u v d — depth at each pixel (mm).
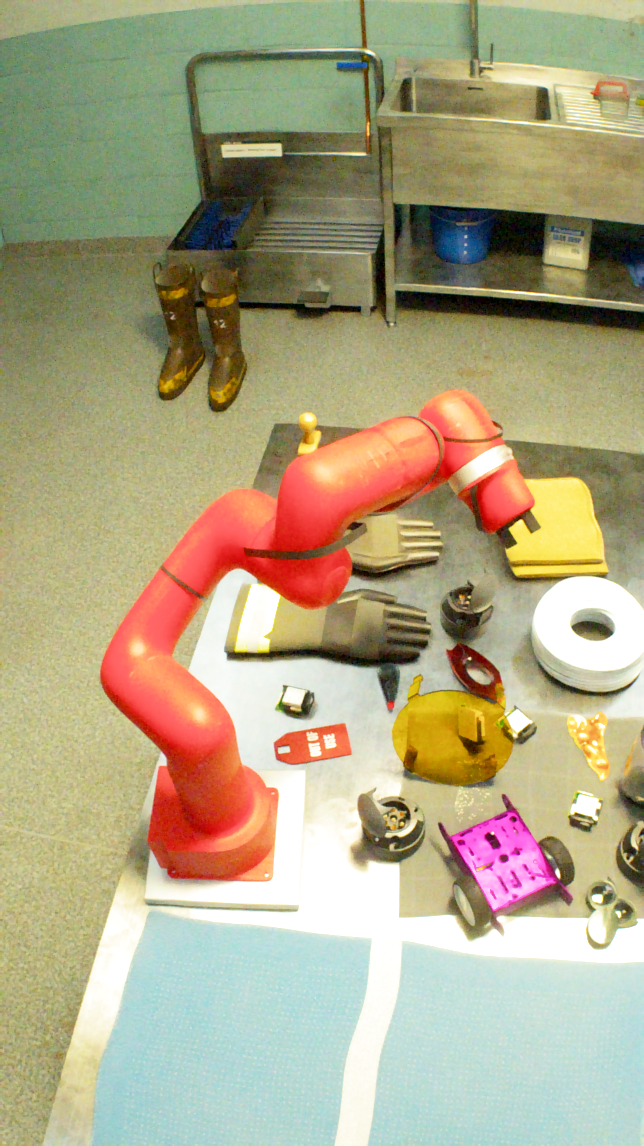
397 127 2835
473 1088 880
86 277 3971
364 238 3605
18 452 3109
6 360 3539
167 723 895
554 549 1371
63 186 3855
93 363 3456
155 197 3844
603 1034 906
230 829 1022
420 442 928
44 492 2949
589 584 1292
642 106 2918
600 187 2843
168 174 3745
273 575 918
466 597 1316
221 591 1405
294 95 3374
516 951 994
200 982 988
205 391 3264
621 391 3134
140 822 1142
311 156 3548
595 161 2773
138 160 3709
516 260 3423
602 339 3367
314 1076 904
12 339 3651
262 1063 917
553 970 967
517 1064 895
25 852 2067
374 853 1091
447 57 3129
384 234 3180
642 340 3357
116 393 3301
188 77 3308
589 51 2970
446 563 1415
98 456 3055
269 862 1072
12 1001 1804
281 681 1283
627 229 3535
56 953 1887
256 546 927
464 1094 876
